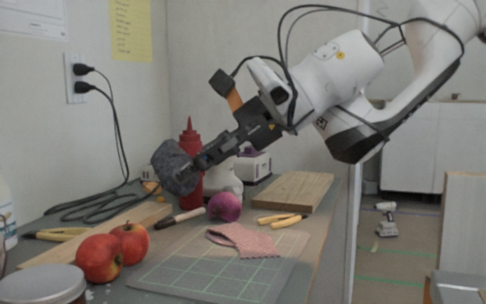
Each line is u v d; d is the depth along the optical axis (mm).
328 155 1306
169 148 641
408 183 3569
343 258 1351
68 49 946
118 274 623
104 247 574
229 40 1334
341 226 1334
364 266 2389
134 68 1214
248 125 595
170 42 1395
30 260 627
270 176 1252
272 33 1289
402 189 3593
